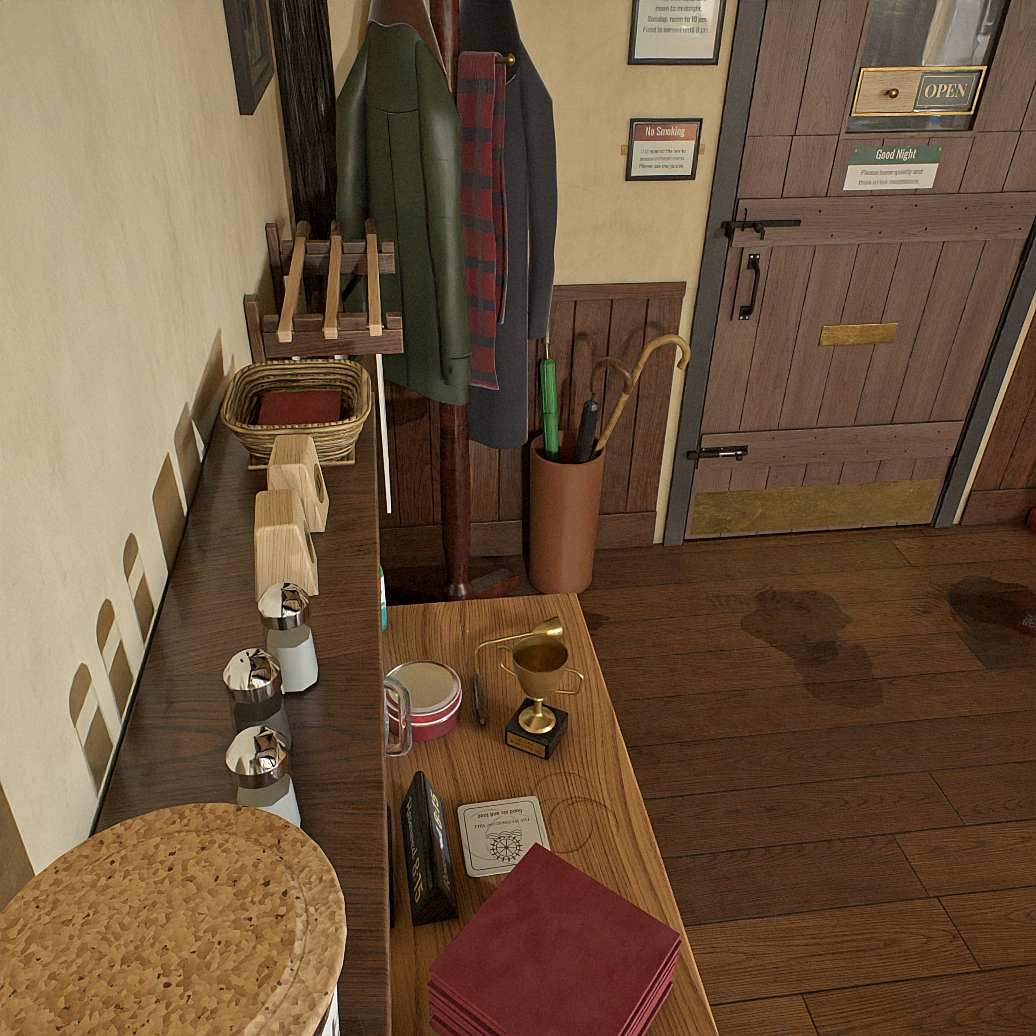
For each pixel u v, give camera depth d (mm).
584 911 829
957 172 2528
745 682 2530
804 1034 1735
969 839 2116
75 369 593
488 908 829
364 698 670
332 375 1043
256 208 1523
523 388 2293
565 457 2780
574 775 1086
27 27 558
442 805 1045
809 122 2390
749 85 2302
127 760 616
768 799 2192
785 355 2760
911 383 2885
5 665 464
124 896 356
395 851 992
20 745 476
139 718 649
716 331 2681
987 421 2994
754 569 2982
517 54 1906
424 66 1715
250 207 1452
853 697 2492
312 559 774
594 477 2614
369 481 931
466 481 2405
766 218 2500
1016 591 2919
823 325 2724
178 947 339
